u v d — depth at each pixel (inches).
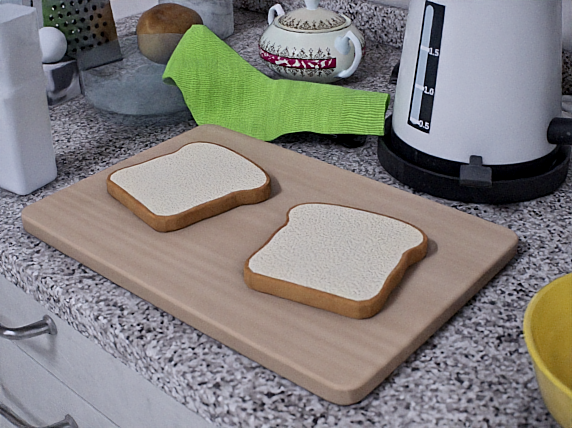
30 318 29.93
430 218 25.39
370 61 39.57
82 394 29.31
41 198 28.30
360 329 20.73
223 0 41.89
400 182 28.80
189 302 21.86
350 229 23.93
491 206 27.23
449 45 25.97
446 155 27.38
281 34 36.07
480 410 18.91
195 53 32.83
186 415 24.36
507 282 23.41
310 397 19.51
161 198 25.75
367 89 36.40
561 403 16.15
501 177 27.27
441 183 27.40
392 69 38.58
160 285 22.56
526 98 26.21
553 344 18.97
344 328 20.78
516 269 23.97
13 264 25.05
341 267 22.24
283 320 21.12
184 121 33.71
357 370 19.37
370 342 20.27
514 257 24.53
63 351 28.95
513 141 26.71
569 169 29.49
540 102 26.53
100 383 27.79
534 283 23.32
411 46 27.46
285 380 20.06
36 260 24.89
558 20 26.07
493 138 26.63
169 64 33.01
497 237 24.35
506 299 22.70
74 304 23.06
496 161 26.99
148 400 25.73
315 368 19.48
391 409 19.07
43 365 30.89
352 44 36.09
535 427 18.32
